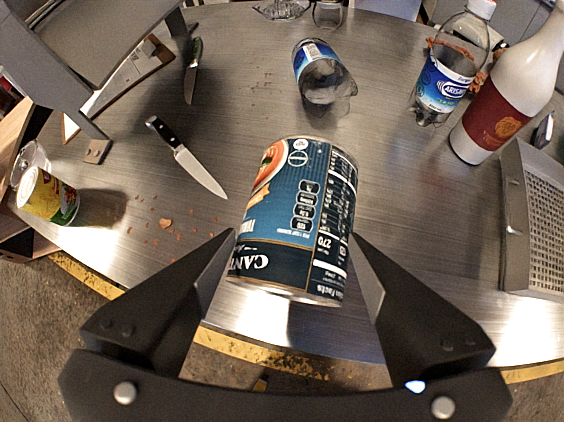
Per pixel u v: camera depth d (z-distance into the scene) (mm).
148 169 336
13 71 170
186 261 109
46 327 940
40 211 253
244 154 330
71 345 908
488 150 257
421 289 87
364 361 230
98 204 324
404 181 300
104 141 360
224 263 135
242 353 899
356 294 258
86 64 206
